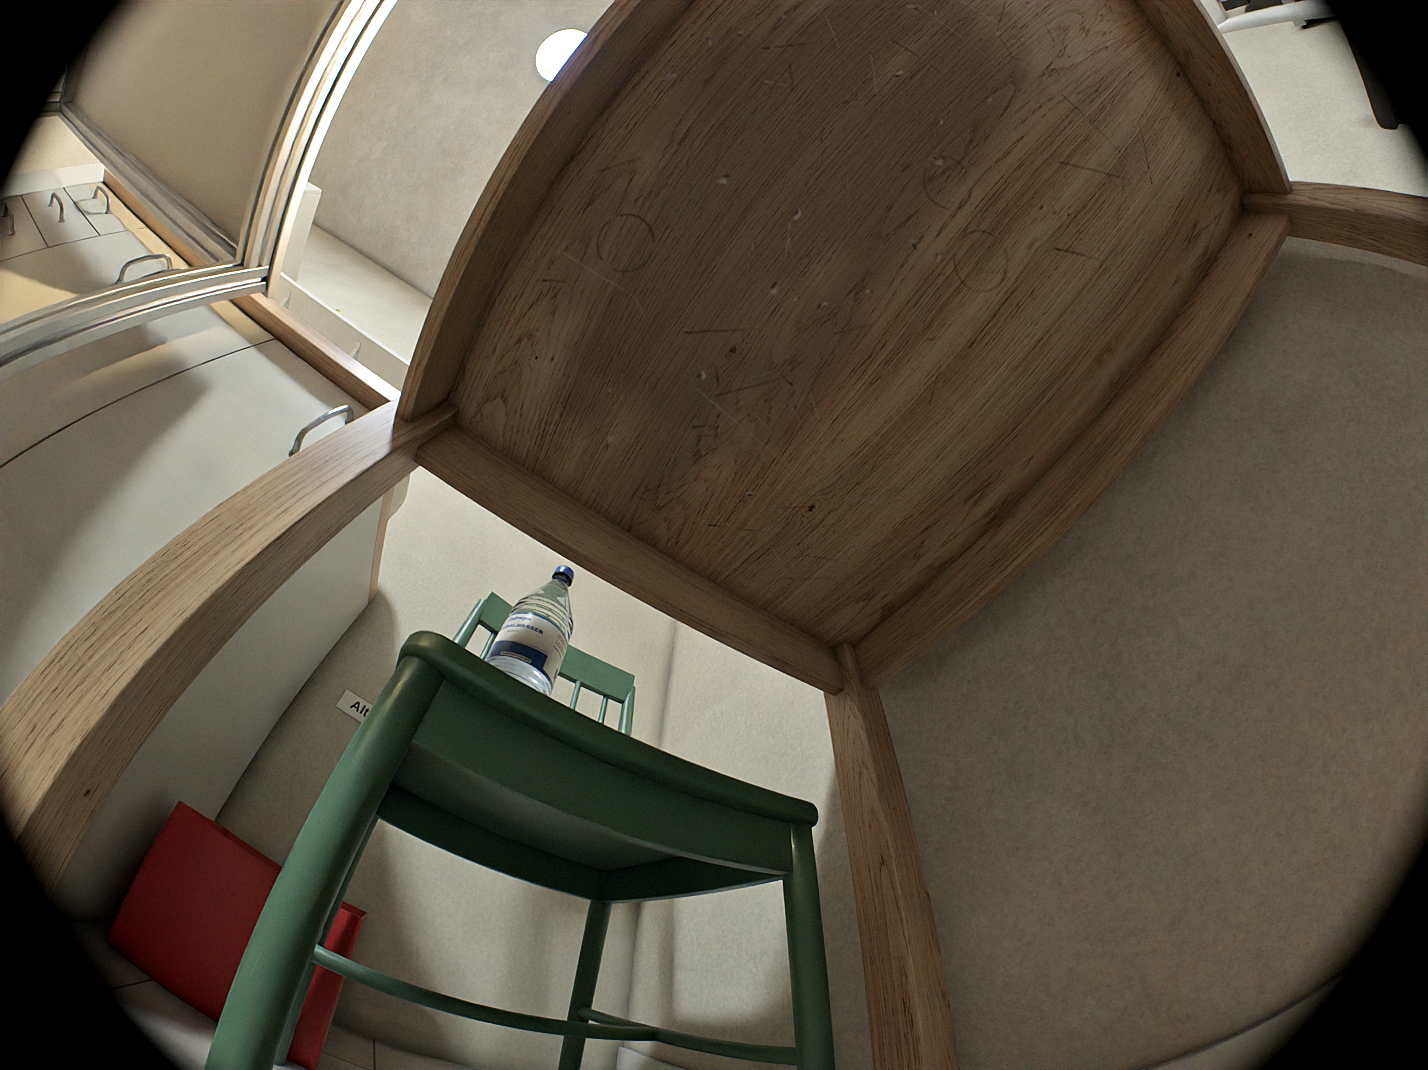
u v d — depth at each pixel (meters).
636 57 0.257
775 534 0.525
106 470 0.184
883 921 0.289
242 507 0.194
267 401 0.439
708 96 0.289
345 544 0.607
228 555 0.170
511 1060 0.309
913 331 0.397
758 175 0.328
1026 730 0.391
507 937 0.521
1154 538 0.359
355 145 1.567
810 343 0.410
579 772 0.271
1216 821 0.155
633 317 0.400
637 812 0.275
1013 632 0.485
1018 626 0.483
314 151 0.342
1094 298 0.355
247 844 0.313
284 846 0.376
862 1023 0.265
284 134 0.278
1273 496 0.228
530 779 0.242
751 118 0.300
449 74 1.435
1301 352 0.208
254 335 0.475
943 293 0.375
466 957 0.443
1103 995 0.127
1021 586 0.511
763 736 0.801
